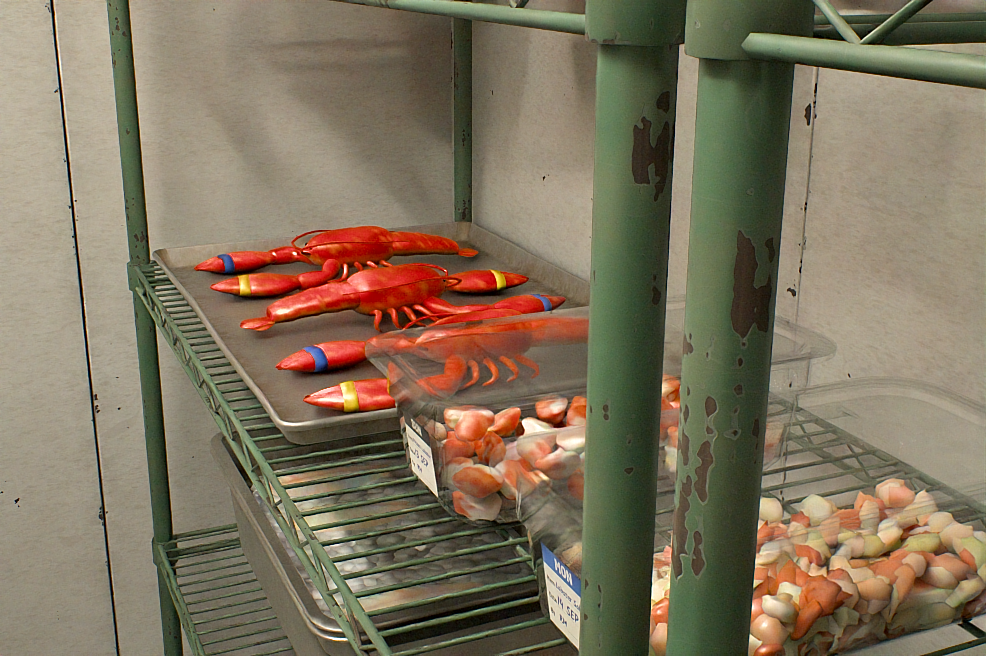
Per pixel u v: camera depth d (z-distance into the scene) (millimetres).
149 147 1566
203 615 1786
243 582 1497
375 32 1648
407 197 1735
